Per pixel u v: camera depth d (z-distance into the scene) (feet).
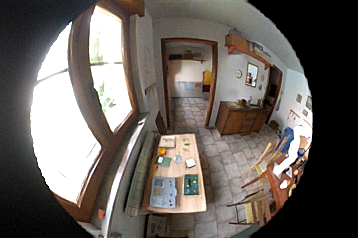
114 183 1.127
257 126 5.217
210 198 2.673
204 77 11.657
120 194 1.210
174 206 1.322
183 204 1.357
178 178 2.023
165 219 1.677
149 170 2.249
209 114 6.484
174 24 2.884
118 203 0.999
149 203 1.371
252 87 4.713
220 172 3.841
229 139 5.951
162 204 1.371
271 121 6.000
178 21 2.721
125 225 0.697
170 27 3.036
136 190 1.522
